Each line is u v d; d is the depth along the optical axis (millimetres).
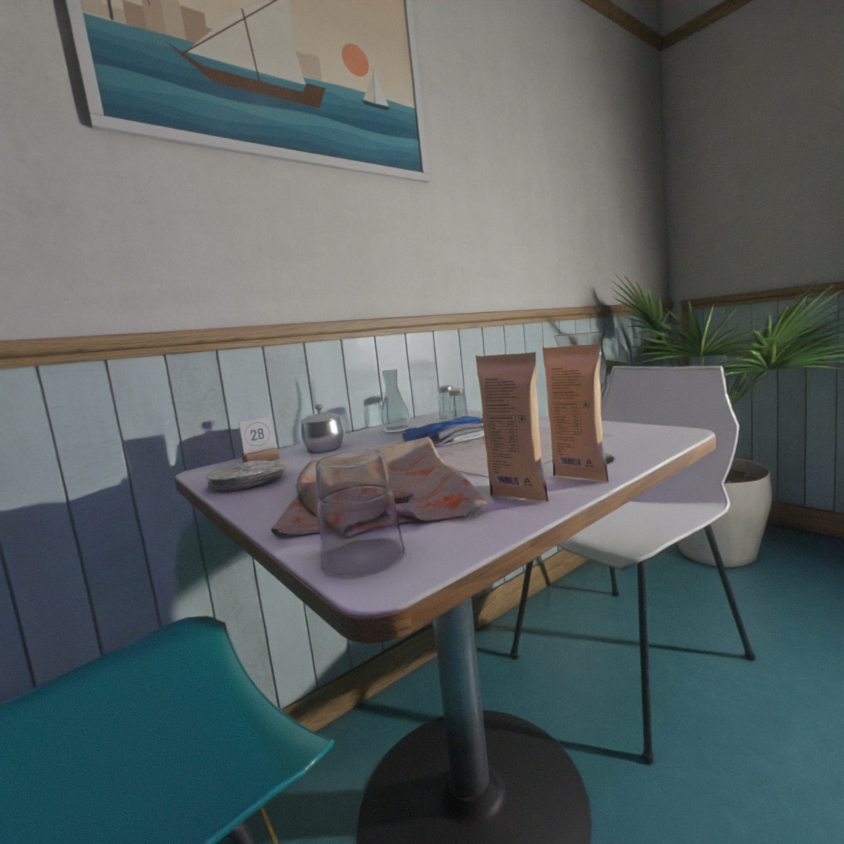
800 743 992
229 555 1002
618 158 1875
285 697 1096
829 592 1493
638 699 1145
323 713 1152
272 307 1041
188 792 520
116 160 851
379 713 1180
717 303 2026
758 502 1612
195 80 914
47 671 820
